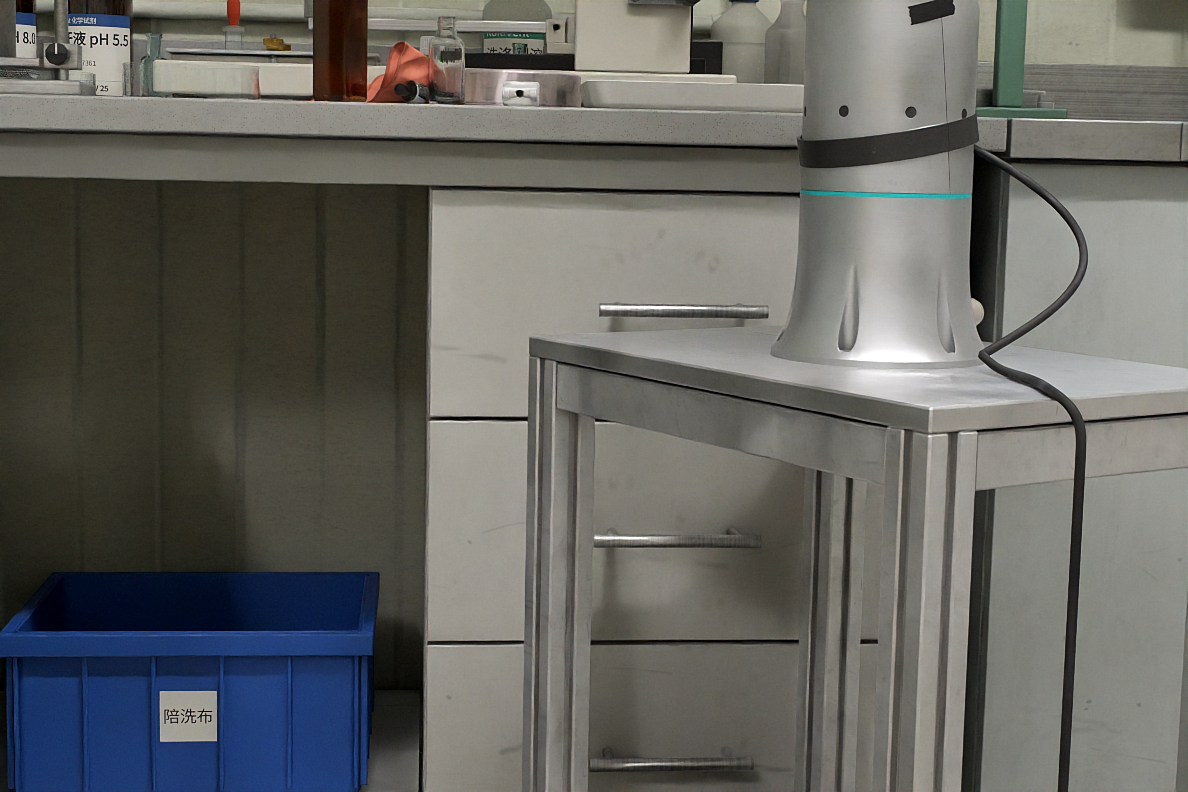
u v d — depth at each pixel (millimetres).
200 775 1879
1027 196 1716
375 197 2274
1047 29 2326
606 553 1733
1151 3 2334
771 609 1754
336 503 2315
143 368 2273
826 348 1347
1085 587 1768
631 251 1700
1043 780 1788
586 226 1694
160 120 1616
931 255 1342
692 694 1757
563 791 1540
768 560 1748
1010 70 1797
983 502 1776
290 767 1880
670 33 1975
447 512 1714
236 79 1939
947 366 1338
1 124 1604
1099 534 1763
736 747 1767
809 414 1226
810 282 1370
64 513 2285
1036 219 1719
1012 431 1169
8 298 2248
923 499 1136
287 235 2269
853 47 1329
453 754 1742
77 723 1861
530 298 1697
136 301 2262
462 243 1685
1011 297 1726
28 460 2273
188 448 2290
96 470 2283
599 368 1428
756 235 1709
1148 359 1746
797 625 1758
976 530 1797
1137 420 1231
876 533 1754
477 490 1714
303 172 1666
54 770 1865
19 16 2084
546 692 1515
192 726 1872
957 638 1161
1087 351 1739
